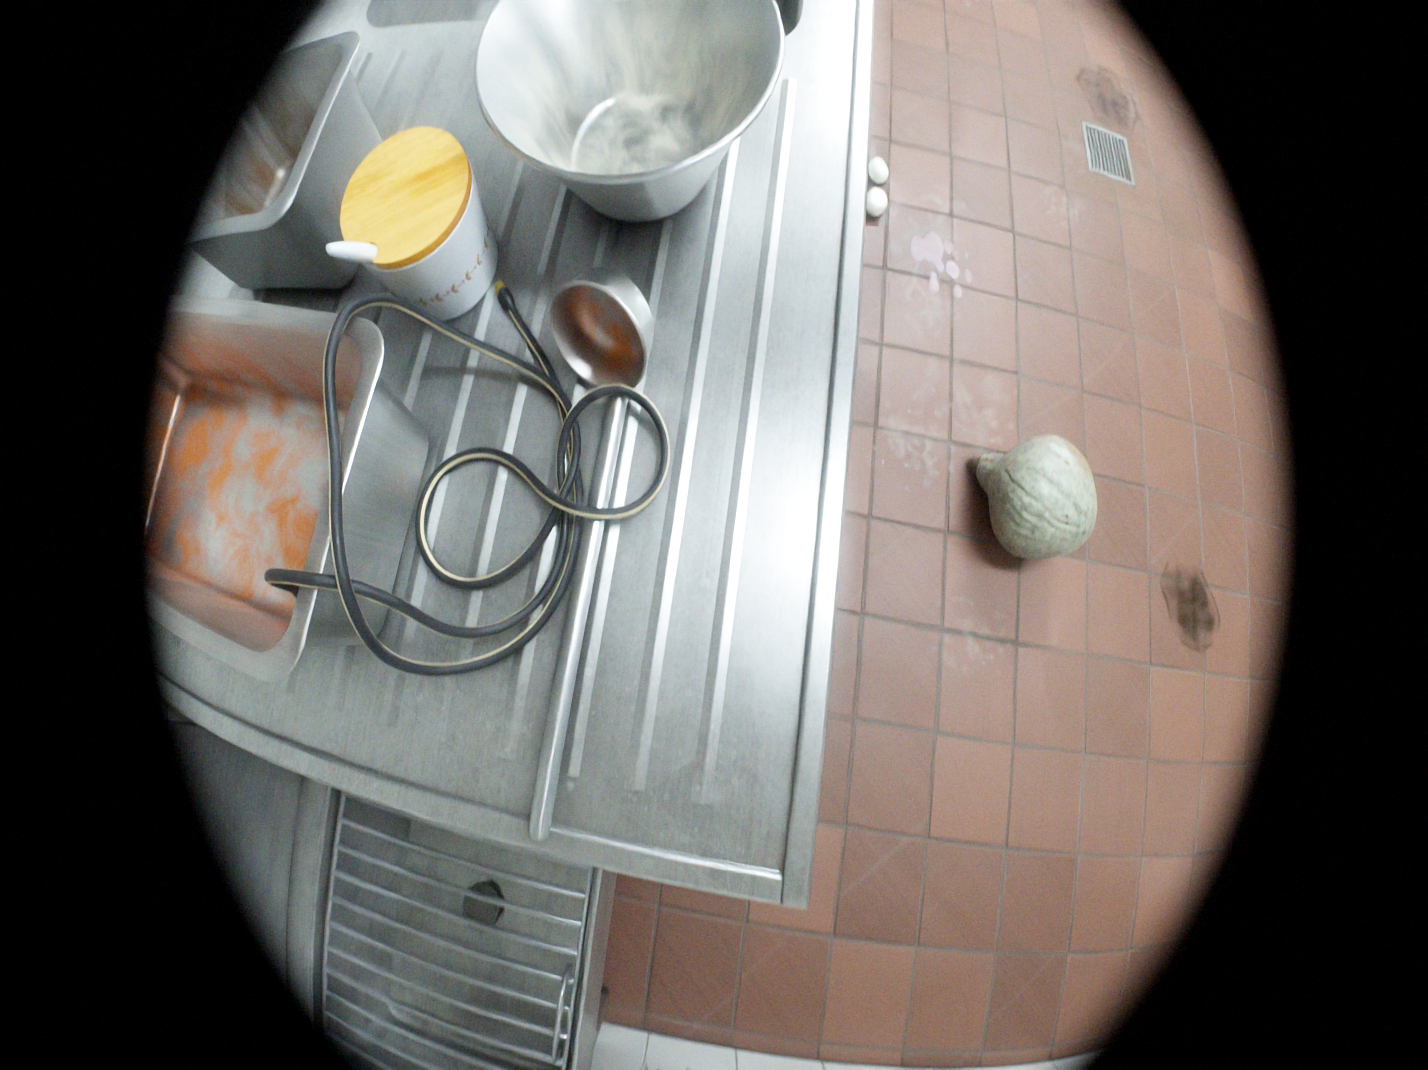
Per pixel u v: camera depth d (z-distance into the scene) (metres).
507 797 0.326
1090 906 1.110
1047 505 1.073
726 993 1.077
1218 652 1.235
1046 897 1.118
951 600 1.259
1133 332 1.426
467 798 0.326
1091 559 1.284
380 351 0.275
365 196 0.330
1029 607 1.258
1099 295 1.446
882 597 1.259
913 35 1.646
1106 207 1.517
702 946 1.097
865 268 1.444
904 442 1.340
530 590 0.353
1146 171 1.563
